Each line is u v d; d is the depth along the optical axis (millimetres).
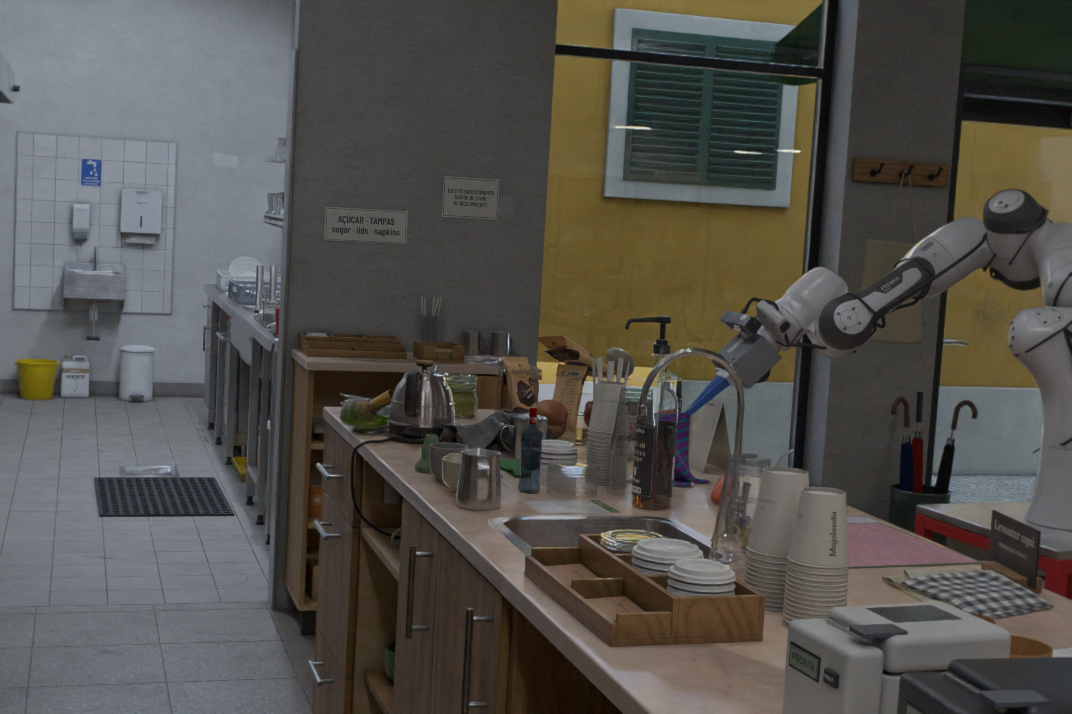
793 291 2964
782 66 5979
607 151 8424
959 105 6025
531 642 2139
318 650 3693
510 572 2141
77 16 10310
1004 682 1295
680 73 8482
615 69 8379
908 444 5853
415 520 2690
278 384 5424
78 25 10319
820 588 1903
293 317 5361
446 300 5513
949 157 6040
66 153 10381
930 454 6165
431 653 2544
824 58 6022
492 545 2301
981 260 2964
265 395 6758
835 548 1903
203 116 10622
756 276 8801
